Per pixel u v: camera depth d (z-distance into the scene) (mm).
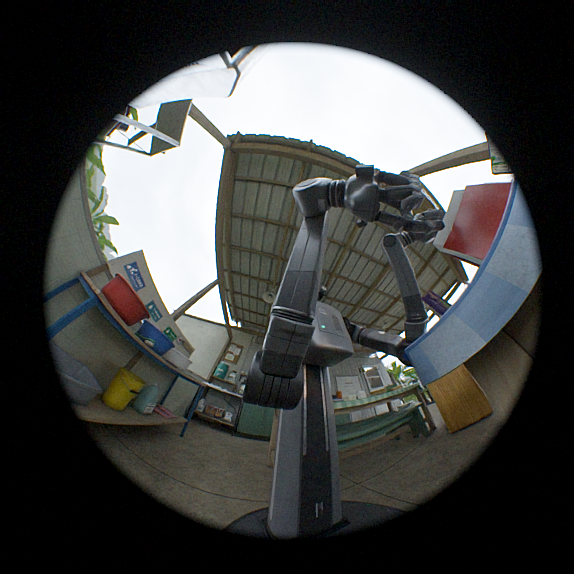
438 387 489
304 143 849
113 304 180
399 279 265
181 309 1066
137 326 481
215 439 649
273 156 995
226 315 2537
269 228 1742
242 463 364
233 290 2770
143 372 465
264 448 765
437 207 547
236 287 2661
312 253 192
